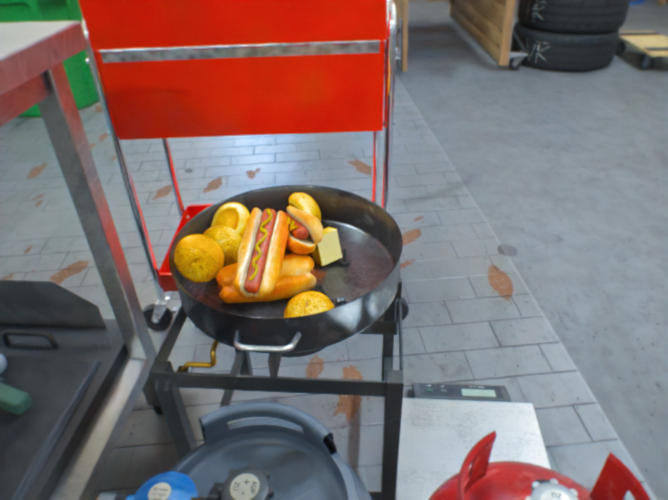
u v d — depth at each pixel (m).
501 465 0.703
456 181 2.106
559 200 1.962
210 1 0.949
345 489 0.632
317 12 0.965
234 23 0.973
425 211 1.922
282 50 1.008
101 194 0.894
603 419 1.161
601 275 1.585
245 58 1.016
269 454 0.688
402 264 1.658
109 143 2.523
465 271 1.620
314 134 2.543
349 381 0.708
